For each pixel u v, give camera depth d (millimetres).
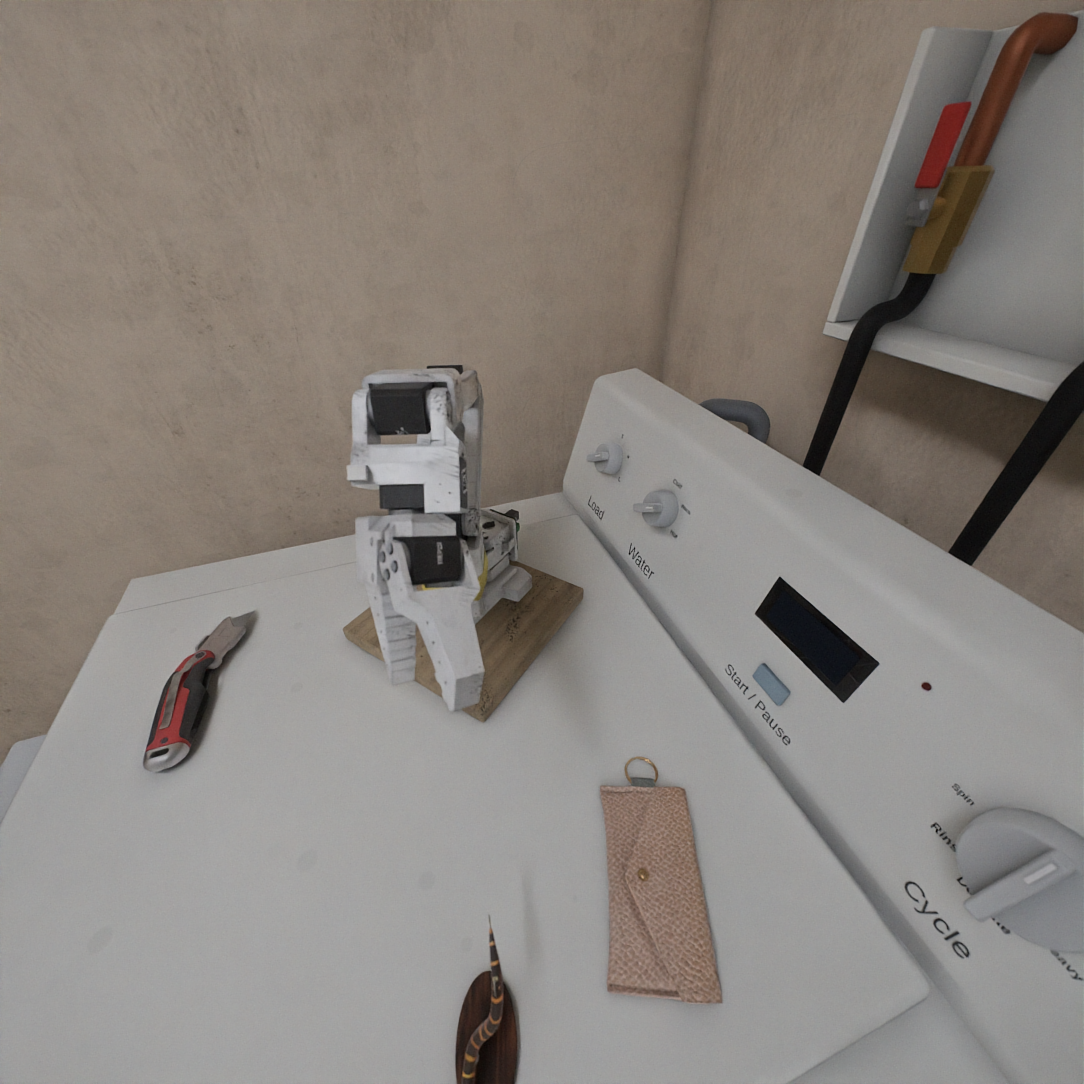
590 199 645
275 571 584
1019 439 379
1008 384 323
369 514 811
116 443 628
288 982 266
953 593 287
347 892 300
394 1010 256
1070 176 314
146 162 491
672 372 802
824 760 331
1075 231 317
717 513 425
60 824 336
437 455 251
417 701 410
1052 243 329
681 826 317
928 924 273
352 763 367
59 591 715
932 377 429
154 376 599
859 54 428
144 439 636
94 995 264
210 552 757
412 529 237
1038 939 215
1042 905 214
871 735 303
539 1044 245
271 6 459
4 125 448
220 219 535
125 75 454
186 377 611
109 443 625
